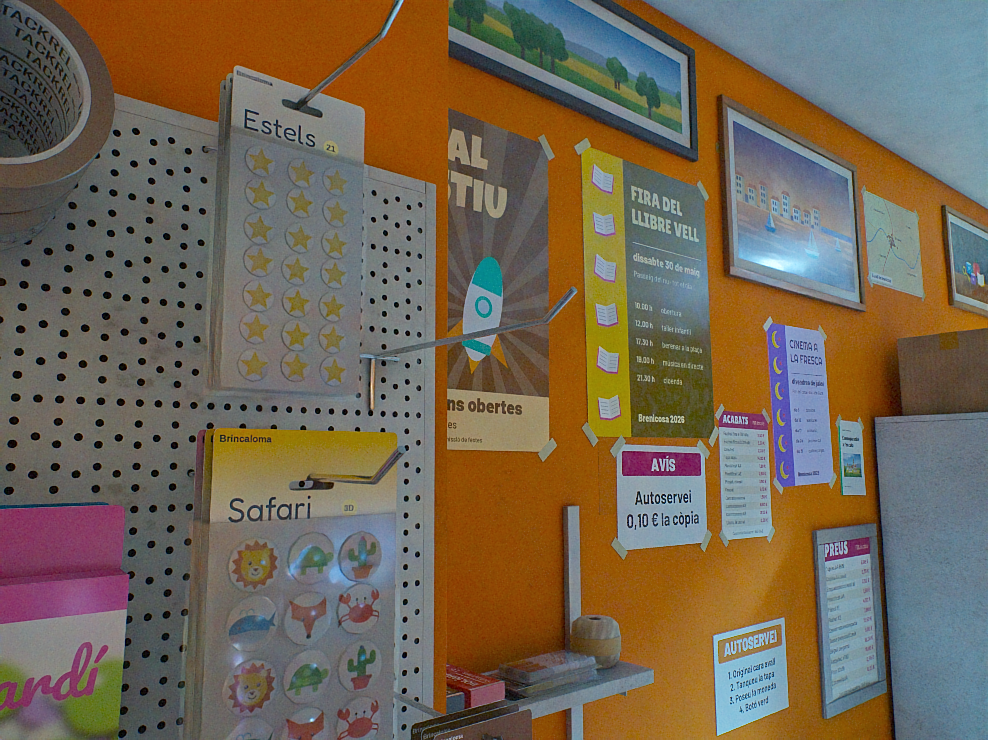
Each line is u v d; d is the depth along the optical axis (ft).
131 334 1.730
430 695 2.151
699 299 5.611
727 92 6.157
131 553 1.761
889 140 7.964
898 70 6.537
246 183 1.529
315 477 1.430
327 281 1.621
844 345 7.062
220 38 2.039
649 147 5.402
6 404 1.560
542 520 4.387
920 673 6.732
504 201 4.430
